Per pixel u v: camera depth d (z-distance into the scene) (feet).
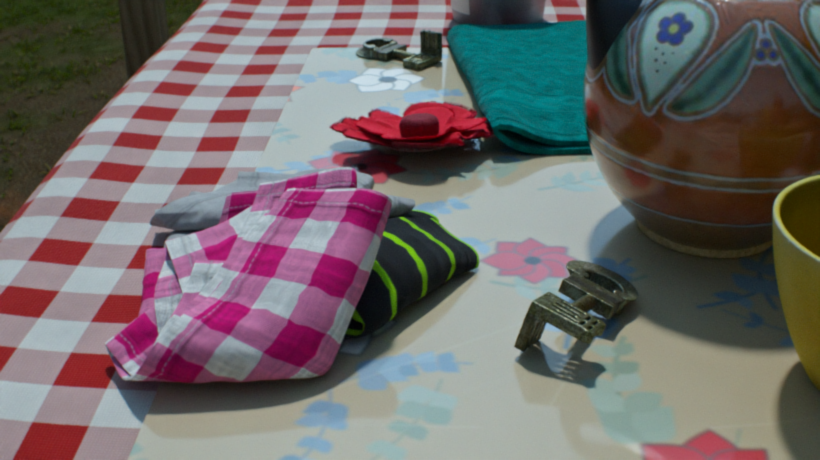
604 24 1.540
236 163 2.023
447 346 1.423
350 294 1.366
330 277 1.358
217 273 1.403
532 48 2.494
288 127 2.165
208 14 2.971
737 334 1.437
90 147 2.064
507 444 1.231
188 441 1.239
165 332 1.300
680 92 1.439
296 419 1.279
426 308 1.513
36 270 1.619
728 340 1.424
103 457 1.223
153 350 1.290
